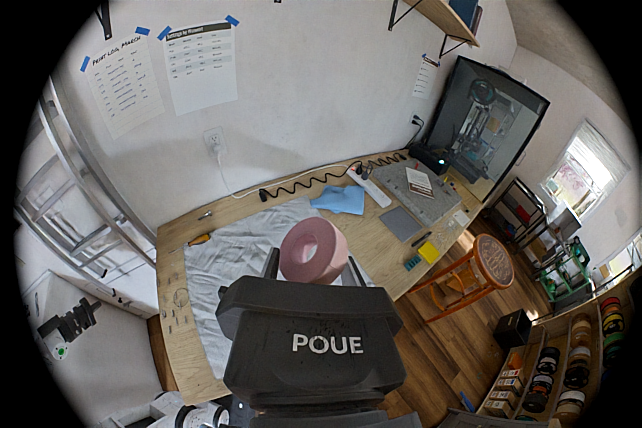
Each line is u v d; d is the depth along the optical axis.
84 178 0.199
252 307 0.077
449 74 0.785
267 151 0.670
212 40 0.250
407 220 0.715
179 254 0.491
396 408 0.739
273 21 0.290
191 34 0.200
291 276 0.152
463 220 0.774
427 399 0.761
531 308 1.176
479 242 0.753
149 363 0.589
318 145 0.795
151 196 0.457
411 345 1.047
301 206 0.695
